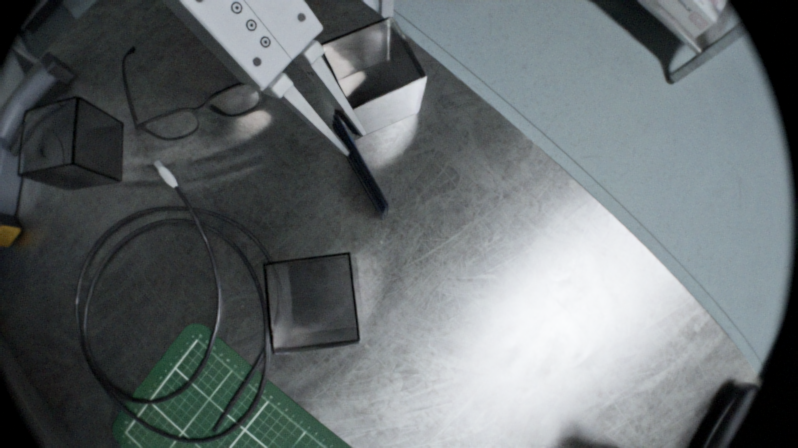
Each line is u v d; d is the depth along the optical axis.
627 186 1.320
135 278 0.378
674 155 1.340
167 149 0.399
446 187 0.394
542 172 0.397
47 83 0.389
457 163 0.398
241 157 0.398
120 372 0.363
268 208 0.390
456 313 0.375
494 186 0.394
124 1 0.429
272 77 0.247
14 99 0.373
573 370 0.366
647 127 1.355
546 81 1.378
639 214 1.305
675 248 1.286
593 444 0.355
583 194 0.393
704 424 0.355
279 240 0.385
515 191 0.393
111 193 0.392
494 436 0.357
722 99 1.380
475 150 0.400
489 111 0.406
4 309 0.371
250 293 0.377
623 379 0.364
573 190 0.394
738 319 1.246
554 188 0.394
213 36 0.214
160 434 0.347
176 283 0.378
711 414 0.357
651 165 1.333
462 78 1.377
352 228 0.387
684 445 0.352
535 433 0.357
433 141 0.401
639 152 1.340
